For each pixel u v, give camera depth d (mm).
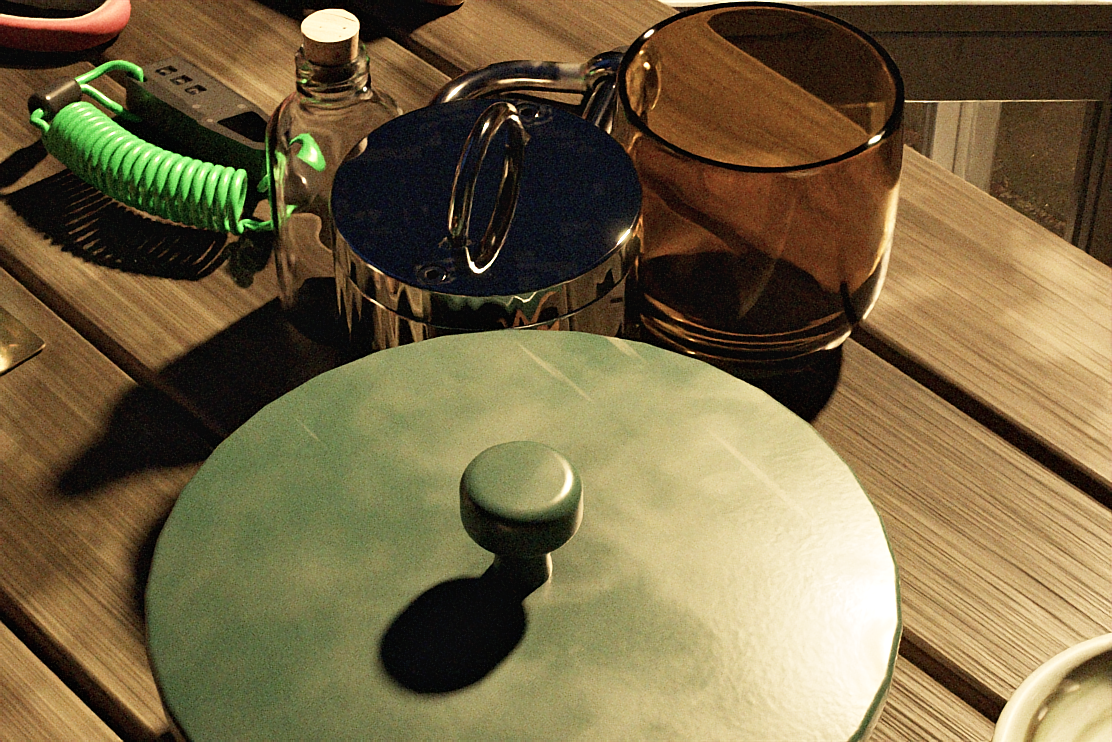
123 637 631
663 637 529
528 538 518
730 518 556
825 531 556
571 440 573
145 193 735
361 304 629
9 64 814
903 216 756
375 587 540
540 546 521
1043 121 1998
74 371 705
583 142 651
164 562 549
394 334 625
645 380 592
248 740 512
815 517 559
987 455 682
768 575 544
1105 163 1063
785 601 539
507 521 517
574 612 534
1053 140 1980
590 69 782
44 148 781
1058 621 637
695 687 520
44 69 812
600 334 633
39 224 753
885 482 674
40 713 613
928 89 1036
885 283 734
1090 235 1092
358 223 627
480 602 536
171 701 520
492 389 588
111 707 618
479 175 641
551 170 642
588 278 616
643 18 832
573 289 615
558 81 788
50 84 766
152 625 536
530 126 656
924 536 659
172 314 723
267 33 826
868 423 691
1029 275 737
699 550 548
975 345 714
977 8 1006
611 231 624
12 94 802
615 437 575
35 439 684
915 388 701
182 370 705
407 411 582
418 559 546
